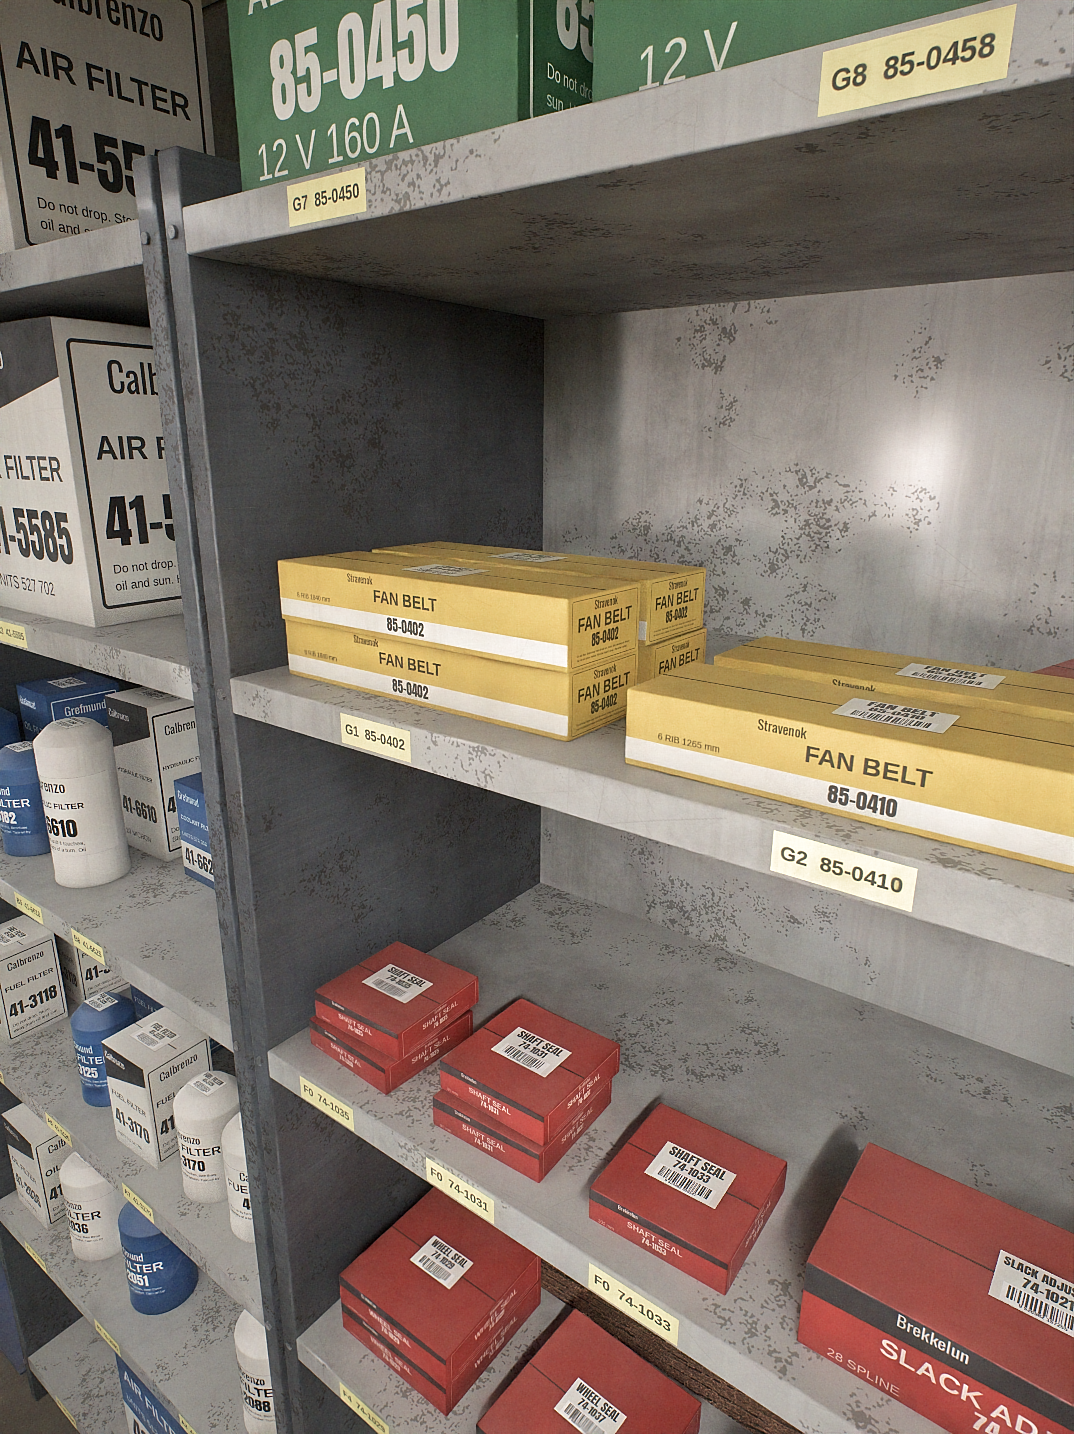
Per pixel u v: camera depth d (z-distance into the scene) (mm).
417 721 651
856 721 491
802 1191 718
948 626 824
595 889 1160
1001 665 804
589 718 623
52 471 935
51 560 982
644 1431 864
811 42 416
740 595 941
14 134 862
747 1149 721
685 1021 928
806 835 472
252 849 817
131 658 859
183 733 1252
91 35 899
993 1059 874
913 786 461
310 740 848
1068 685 568
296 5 591
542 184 478
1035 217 540
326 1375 968
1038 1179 732
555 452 1039
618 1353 937
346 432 815
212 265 684
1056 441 739
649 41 460
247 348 720
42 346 889
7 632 1014
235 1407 1287
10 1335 1900
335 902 914
